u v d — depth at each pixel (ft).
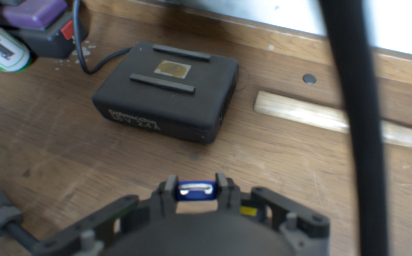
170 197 0.430
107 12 1.463
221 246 0.175
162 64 0.967
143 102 0.847
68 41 1.192
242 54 1.269
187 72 0.942
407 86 1.153
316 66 1.225
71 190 0.817
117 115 0.891
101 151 0.908
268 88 1.125
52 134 0.948
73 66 1.185
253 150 0.925
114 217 0.404
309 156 0.915
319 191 0.834
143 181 0.841
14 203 0.787
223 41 1.333
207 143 0.885
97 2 1.425
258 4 1.168
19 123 0.976
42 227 0.745
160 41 1.321
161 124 0.855
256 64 1.224
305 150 0.930
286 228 0.397
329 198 0.820
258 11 1.197
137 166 0.875
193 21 1.299
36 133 0.949
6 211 0.699
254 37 1.248
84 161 0.882
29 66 1.178
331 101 1.085
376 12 1.020
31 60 1.205
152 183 0.838
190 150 0.919
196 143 0.938
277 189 0.835
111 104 0.852
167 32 1.372
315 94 1.108
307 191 0.833
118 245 0.207
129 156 0.898
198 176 0.857
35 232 0.737
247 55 1.265
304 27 1.182
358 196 0.169
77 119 0.994
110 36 1.338
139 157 0.896
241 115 1.025
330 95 1.107
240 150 0.924
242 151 0.921
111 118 0.926
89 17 1.446
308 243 0.354
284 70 1.202
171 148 0.922
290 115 0.963
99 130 0.964
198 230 0.194
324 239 0.364
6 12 1.037
